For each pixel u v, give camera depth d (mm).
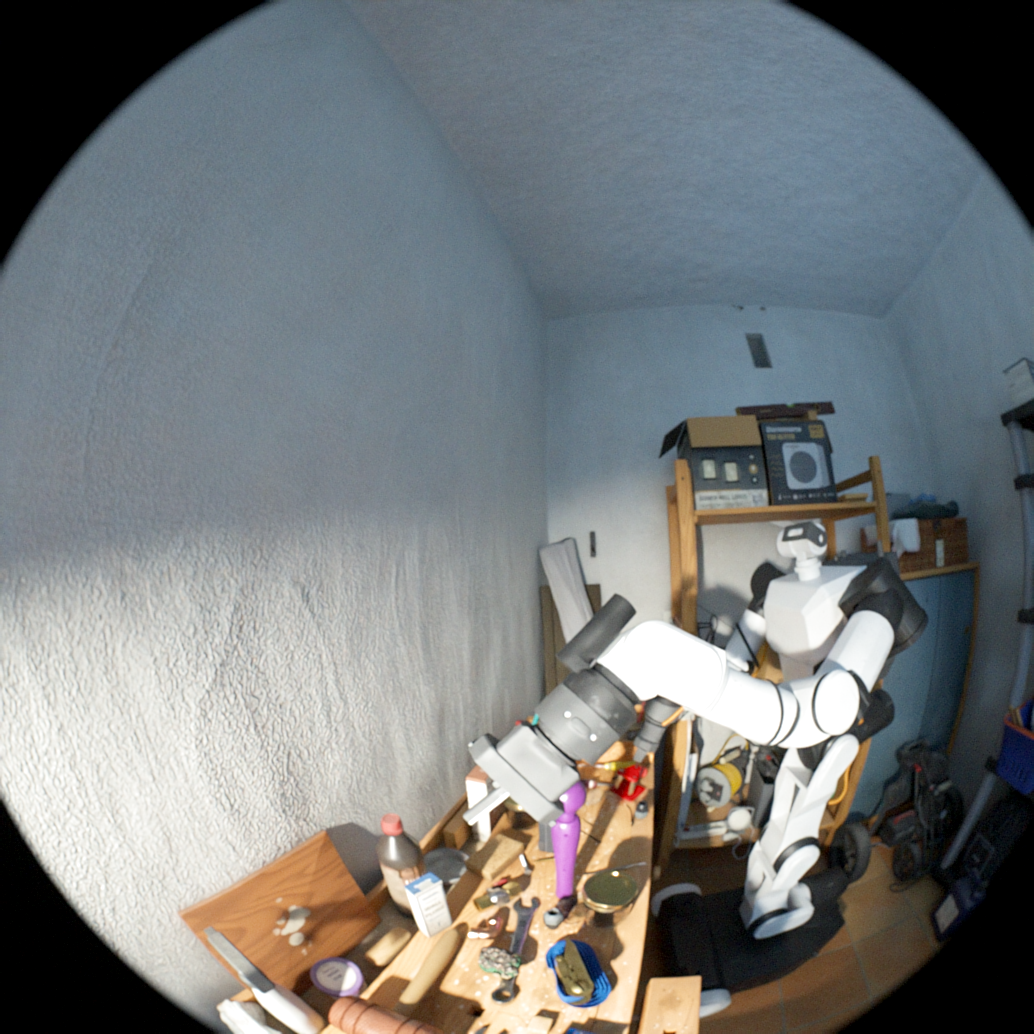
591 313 1839
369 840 465
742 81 323
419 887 324
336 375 519
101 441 172
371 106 376
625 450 1759
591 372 1838
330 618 500
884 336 1266
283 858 284
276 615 405
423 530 781
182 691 247
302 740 403
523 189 980
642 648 319
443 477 869
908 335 1069
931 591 885
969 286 435
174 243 188
